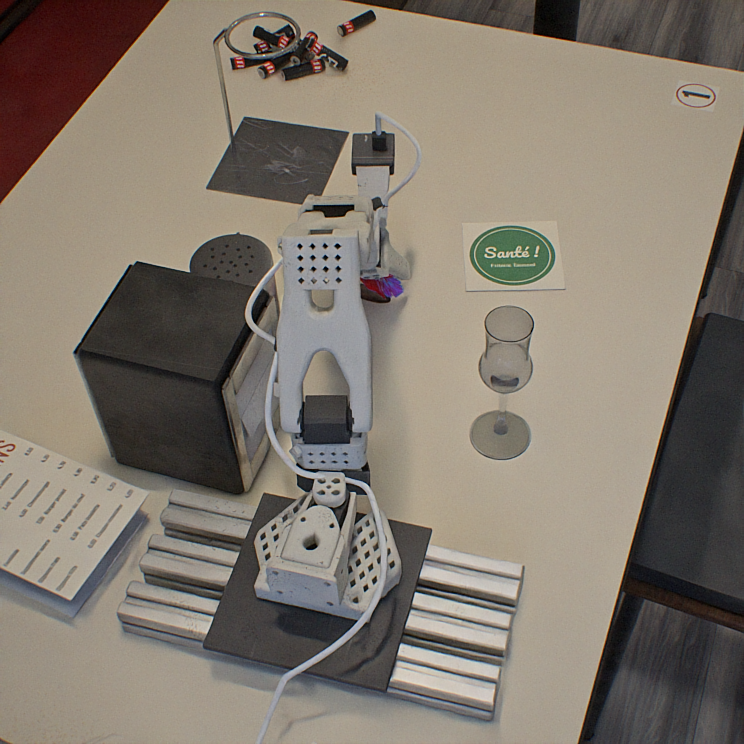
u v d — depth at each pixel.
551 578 0.894
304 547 0.807
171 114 1.273
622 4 2.657
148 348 0.859
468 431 0.986
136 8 1.897
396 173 1.198
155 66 1.330
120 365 0.855
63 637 0.877
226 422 0.872
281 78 1.307
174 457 0.932
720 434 1.308
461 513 0.934
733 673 1.624
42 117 1.724
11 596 0.901
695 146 1.208
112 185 1.202
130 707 0.840
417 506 0.940
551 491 0.945
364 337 0.775
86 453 0.986
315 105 1.274
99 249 1.142
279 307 1.031
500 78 1.293
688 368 1.374
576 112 1.250
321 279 0.763
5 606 0.896
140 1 1.909
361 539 0.860
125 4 1.905
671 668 1.632
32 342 1.068
